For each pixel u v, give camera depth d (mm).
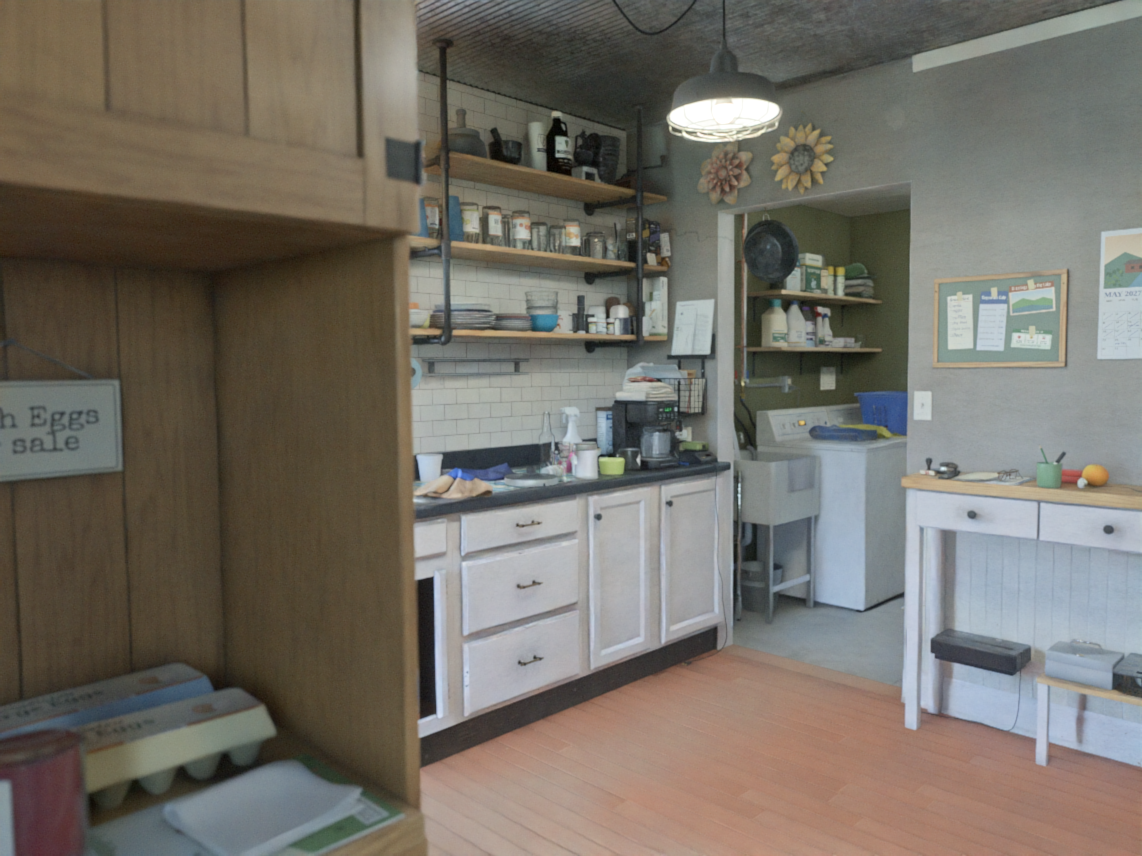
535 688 3232
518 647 3162
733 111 2404
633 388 3836
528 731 3264
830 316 5969
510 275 3892
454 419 3701
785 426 5126
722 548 4061
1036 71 3073
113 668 1138
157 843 850
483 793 2793
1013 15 3003
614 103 3966
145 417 1154
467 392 3744
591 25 3059
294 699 1104
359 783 975
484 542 3028
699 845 2479
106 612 1129
